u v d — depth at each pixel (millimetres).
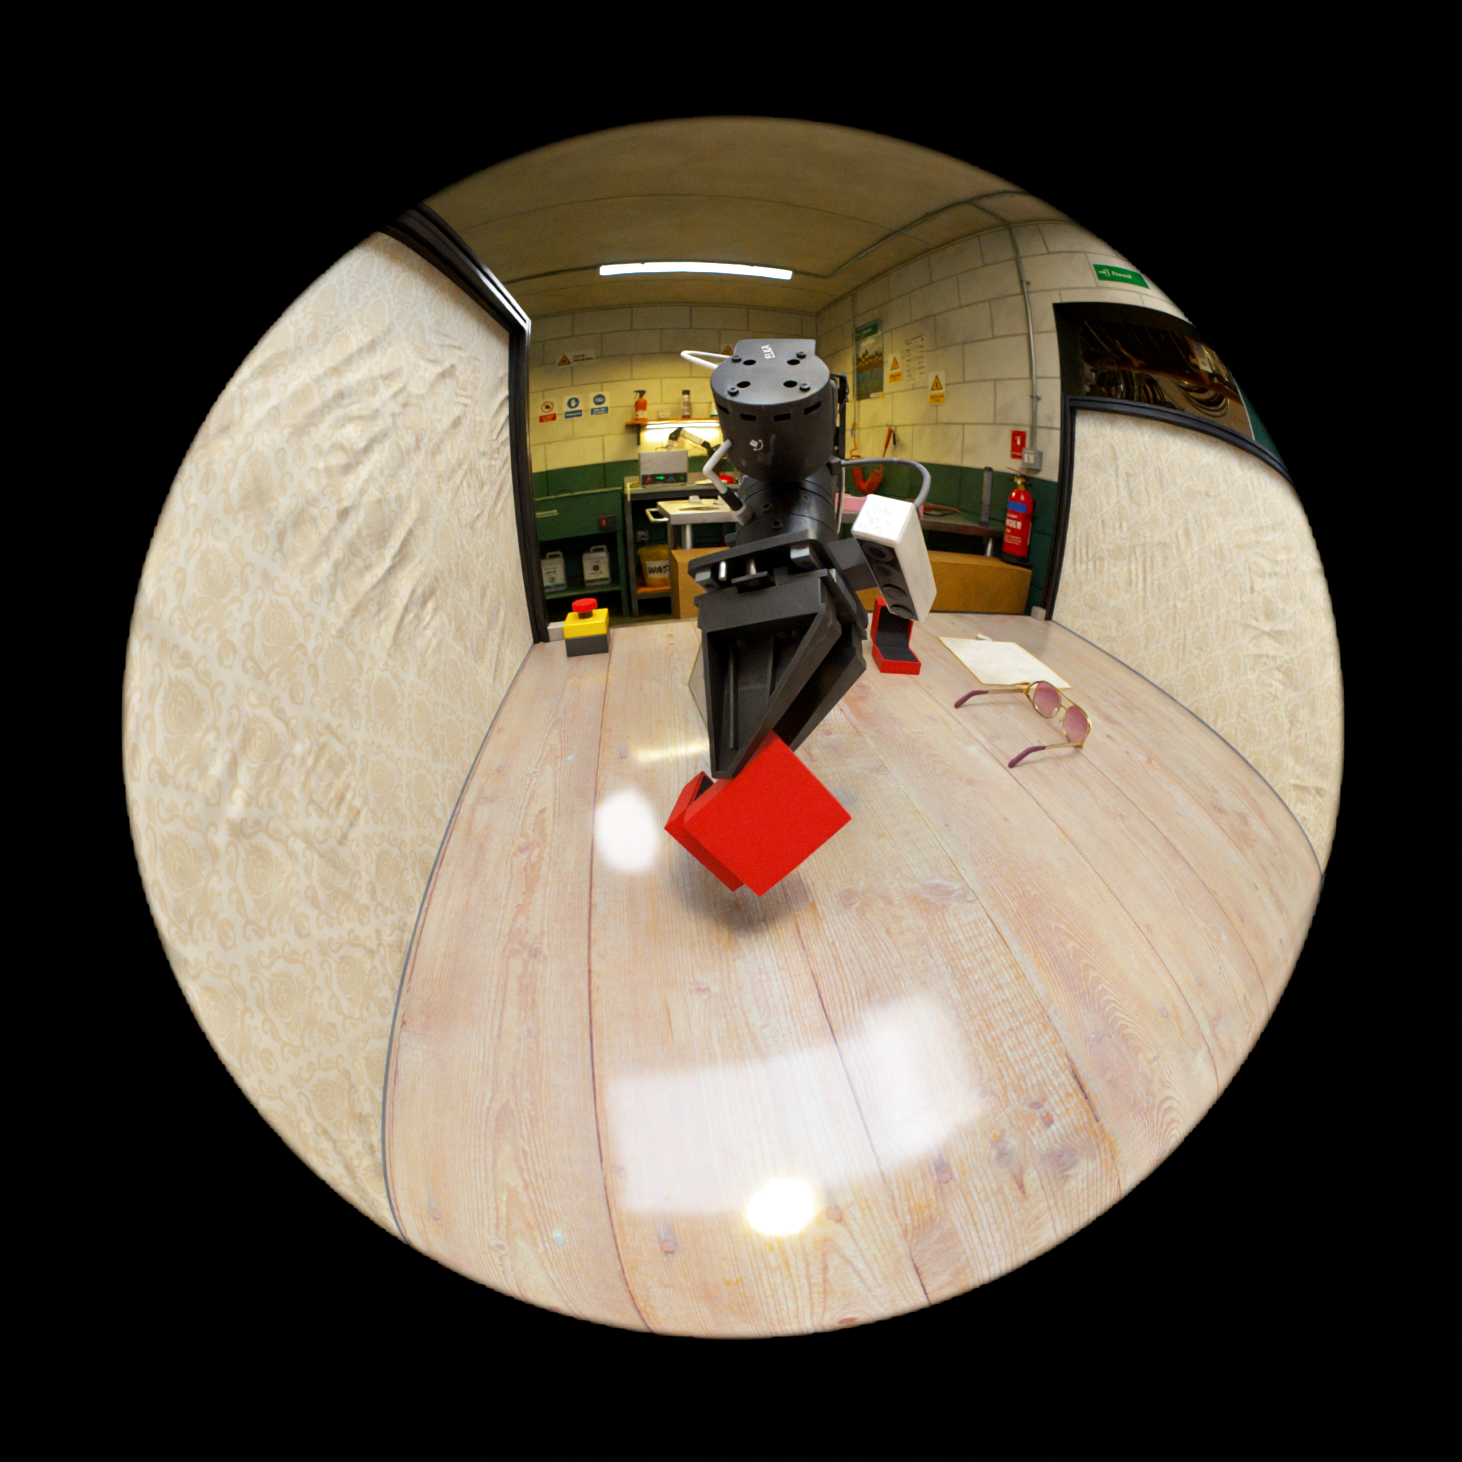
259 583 126
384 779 263
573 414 2676
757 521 238
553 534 2681
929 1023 219
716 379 180
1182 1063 115
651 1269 87
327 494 174
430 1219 73
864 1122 169
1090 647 792
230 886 92
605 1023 227
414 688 322
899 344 1800
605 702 563
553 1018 225
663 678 618
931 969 253
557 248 1195
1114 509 644
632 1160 151
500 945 267
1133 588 653
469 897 299
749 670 236
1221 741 460
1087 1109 132
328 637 199
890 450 2256
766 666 231
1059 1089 154
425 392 270
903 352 1800
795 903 310
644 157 487
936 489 1961
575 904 305
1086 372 1005
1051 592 888
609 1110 177
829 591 216
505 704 564
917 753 465
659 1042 218
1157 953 211
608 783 427
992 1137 142
